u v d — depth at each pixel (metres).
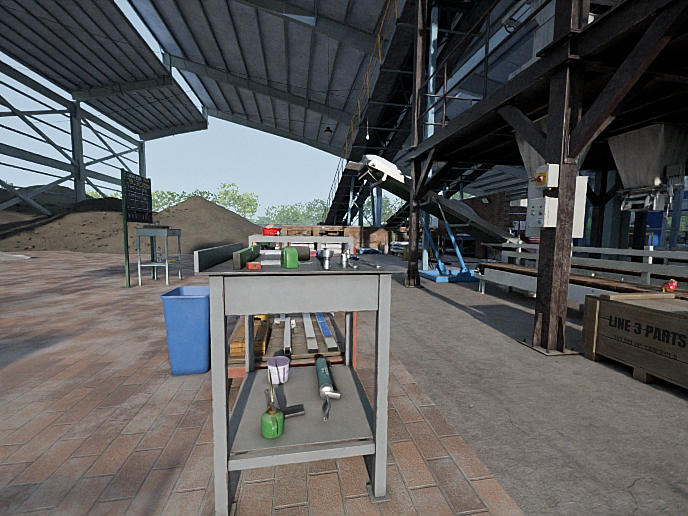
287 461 0.954
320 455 0.972
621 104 2.282
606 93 1.907
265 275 0.893
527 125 2.554
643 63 1.718
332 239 5.156
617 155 3.981
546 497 1.025
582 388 1.760
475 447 1.262
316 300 0.926
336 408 1.196
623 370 2.003
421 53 4.751
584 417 1.479
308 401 1.243
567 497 1.026
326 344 1.849
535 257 4.151
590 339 2.149
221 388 0.891
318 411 1.174
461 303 3.888
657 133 3.520
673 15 1.570
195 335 1.844
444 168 5.028
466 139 4.289
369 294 0.955
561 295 2.284
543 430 1.377
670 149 3.547
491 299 4.151
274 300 0.904
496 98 2.883
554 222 2.219
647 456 1.222
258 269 0.905
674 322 1.687
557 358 2.180
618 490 1.057
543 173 2.230
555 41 2.146
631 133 3.776
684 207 12.192
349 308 0.947
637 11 1.730
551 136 2.267
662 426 1.417
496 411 1.521
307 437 1.024
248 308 0.893
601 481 1.095
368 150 12.755
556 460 1.194
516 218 15.480
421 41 4.738
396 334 2.663
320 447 0.984
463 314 3.355
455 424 1.413
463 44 7.361
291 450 0.969
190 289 2.100
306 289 0.918
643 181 3.754
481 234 6.030
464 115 3.425
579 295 3.004
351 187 14.542
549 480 1.096
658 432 1.373
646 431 1.379
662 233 13.179
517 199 26.960
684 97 2.955
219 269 0.893
